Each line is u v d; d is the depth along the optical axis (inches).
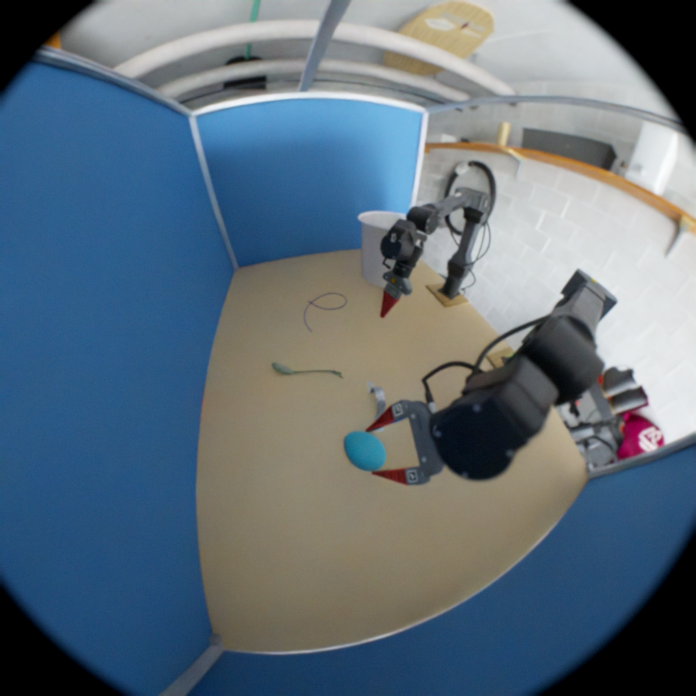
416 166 27.77
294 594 7.03
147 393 10.32
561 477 9.37
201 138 17.50
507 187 37.66
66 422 3.96
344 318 25.41
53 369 3.85
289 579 7.84
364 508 11.53
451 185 58.48
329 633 4.84
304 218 33.14
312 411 17.19
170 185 13.79
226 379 19.54
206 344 21.24
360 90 45.13
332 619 5.67
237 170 23.36
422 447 7.39
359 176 28.67
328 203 31.82
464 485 11.65
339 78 36.04
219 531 9.82
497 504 9.90
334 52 21.31
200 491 11.81
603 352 22.02
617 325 17.96
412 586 6.99
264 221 31.63
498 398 3.44
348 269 34.34
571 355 3.00
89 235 5.81
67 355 4.73
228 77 20.49
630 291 13.70
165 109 9.12
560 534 5.40
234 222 30.06
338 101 17.87
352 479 13.11
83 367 5.62
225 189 25.12
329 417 16.77
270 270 35.41
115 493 5.12
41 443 2.42
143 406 9.62
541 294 38.71
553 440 12.07
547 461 10.93
